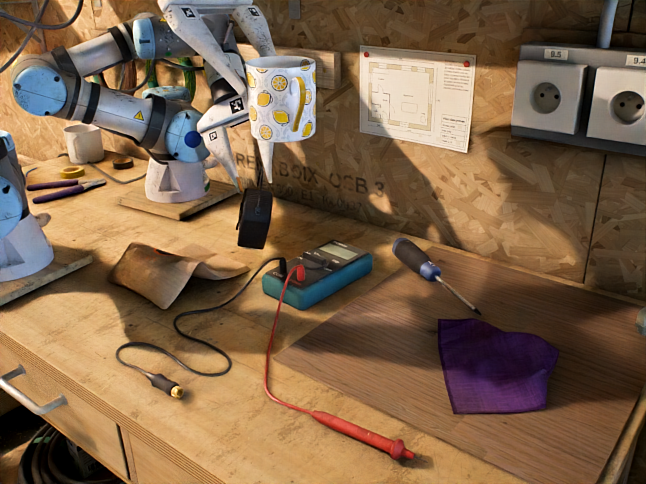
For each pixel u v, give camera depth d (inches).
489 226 39.60
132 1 53.77
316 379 28.84
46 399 35.21
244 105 39.95
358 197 45.52
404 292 35.84
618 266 35.32
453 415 26.35
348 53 41.75
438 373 28.97
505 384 27.72
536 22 33.54
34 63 38.03
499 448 24.57
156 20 39.37
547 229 37.22
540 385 27.16
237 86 28.03
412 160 41.50
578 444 24.68
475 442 24.90
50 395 34.58
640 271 34.65
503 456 24.18
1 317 34.48
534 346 29.27
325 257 37.24
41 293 36.84
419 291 35.91
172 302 35.59
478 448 24.59
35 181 55.15
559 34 32.35
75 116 39.12
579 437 25.03
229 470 23.98
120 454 31.25
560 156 35.23
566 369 29.05
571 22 32.45
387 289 36.20
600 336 31.44
